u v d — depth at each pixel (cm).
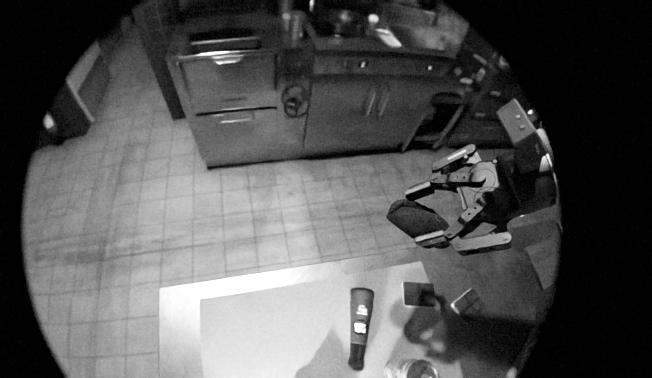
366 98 146.2
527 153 16.8
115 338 127.6
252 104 139.2
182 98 126.3
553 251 65.5
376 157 202.5
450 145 213.8
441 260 63.9
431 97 151.5
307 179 187.5
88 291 138.5
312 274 60.4
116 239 156.0
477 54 132.1
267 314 55.1
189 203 172.0
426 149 211.7
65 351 119.8
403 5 123.0
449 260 64.0
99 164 185.4
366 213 176.0
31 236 151.7
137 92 232.2
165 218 165.4
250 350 51.3
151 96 228.8
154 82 240.7
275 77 122.6
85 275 142.9
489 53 132.5
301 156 195.3
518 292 60.3
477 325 55.9
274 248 159.4
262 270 152.1
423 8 126.4
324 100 143.0
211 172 185.9
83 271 144.0
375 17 127.9
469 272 62.6
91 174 180.4
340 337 53.5
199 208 170.5
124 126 207.2
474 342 54.0
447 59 125.1
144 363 123.1
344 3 148.6
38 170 181.1
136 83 240.0
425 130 197.4
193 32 114.4
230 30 115.9
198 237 160.2
